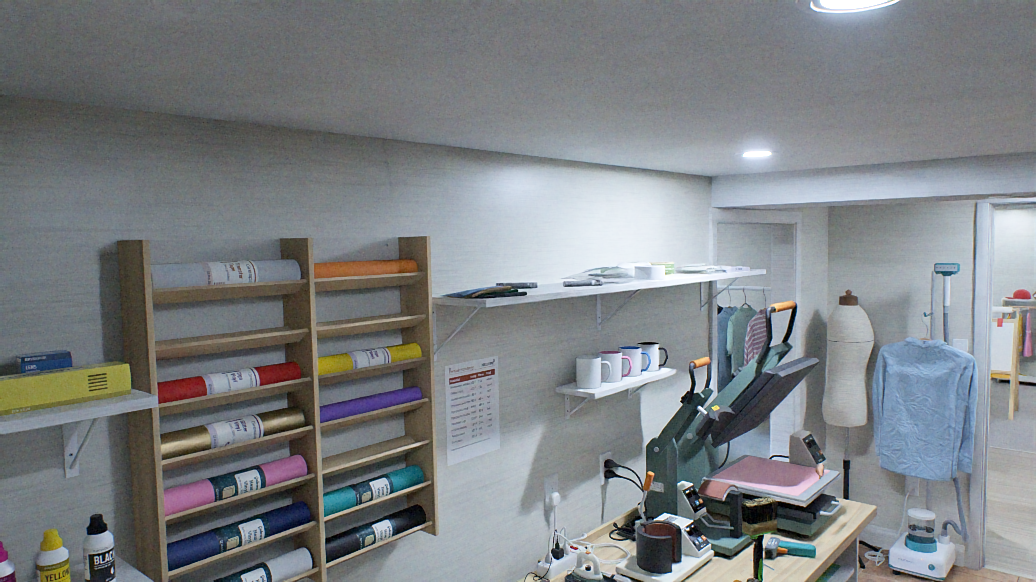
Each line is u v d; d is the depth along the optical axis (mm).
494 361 2140
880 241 4149
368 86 1204
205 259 1467
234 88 1197
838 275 4313
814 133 1872
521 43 960
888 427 3952
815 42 984
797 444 2824
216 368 1492
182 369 1439
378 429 1815
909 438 3893
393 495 1732
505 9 817
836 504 2596
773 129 1788
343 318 1725
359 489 1684
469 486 2078
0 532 1221
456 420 2029
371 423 1798
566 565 2281
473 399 2078
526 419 2261
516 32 909
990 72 1190
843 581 2722
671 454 2549
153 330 1290
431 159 1929
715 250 3177
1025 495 5021
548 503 2350
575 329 2441
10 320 1223
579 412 2474
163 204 1408
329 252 1689
